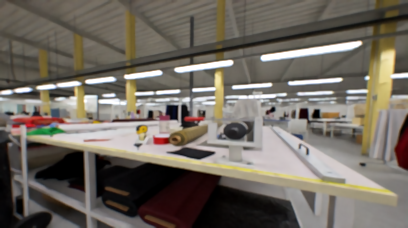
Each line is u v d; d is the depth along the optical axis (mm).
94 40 7378
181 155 525
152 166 1095
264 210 887
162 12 5662
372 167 2283
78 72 6518
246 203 951
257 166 427
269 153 576
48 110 8639
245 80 16353
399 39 7506
